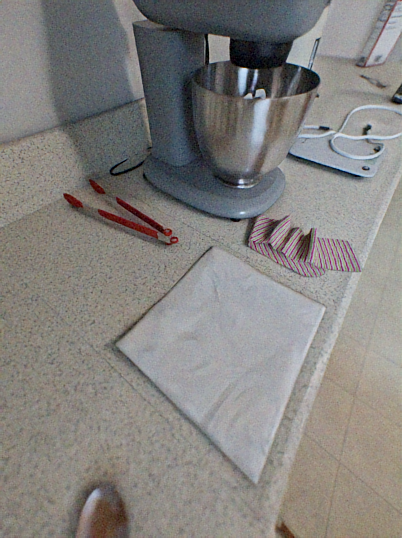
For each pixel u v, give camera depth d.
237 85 0.409
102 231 0.403
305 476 0.890
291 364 0.263
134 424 0.232
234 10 0.257
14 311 0.307
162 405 0.242
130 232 0.403
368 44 1.000
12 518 0.198
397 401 1.050
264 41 0.266
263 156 0.339
